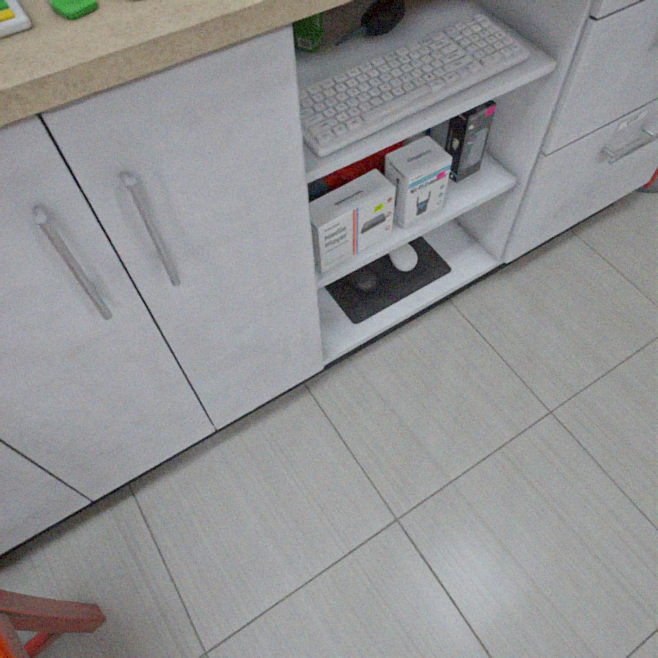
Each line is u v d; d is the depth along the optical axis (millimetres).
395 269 1360
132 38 482
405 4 970
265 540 1140
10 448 815
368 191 978
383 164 1173
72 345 731
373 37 974
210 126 607
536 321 1418
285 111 650
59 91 473
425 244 1401
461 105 884
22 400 754
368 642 1047
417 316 1416
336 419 1278
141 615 1068
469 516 1167
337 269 1042
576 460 1230
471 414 1287
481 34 940
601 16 860
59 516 1036
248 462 1224
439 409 1293
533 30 956
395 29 987
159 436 1030
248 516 1165
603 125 1127
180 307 798
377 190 979
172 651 1037
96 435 912
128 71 493
